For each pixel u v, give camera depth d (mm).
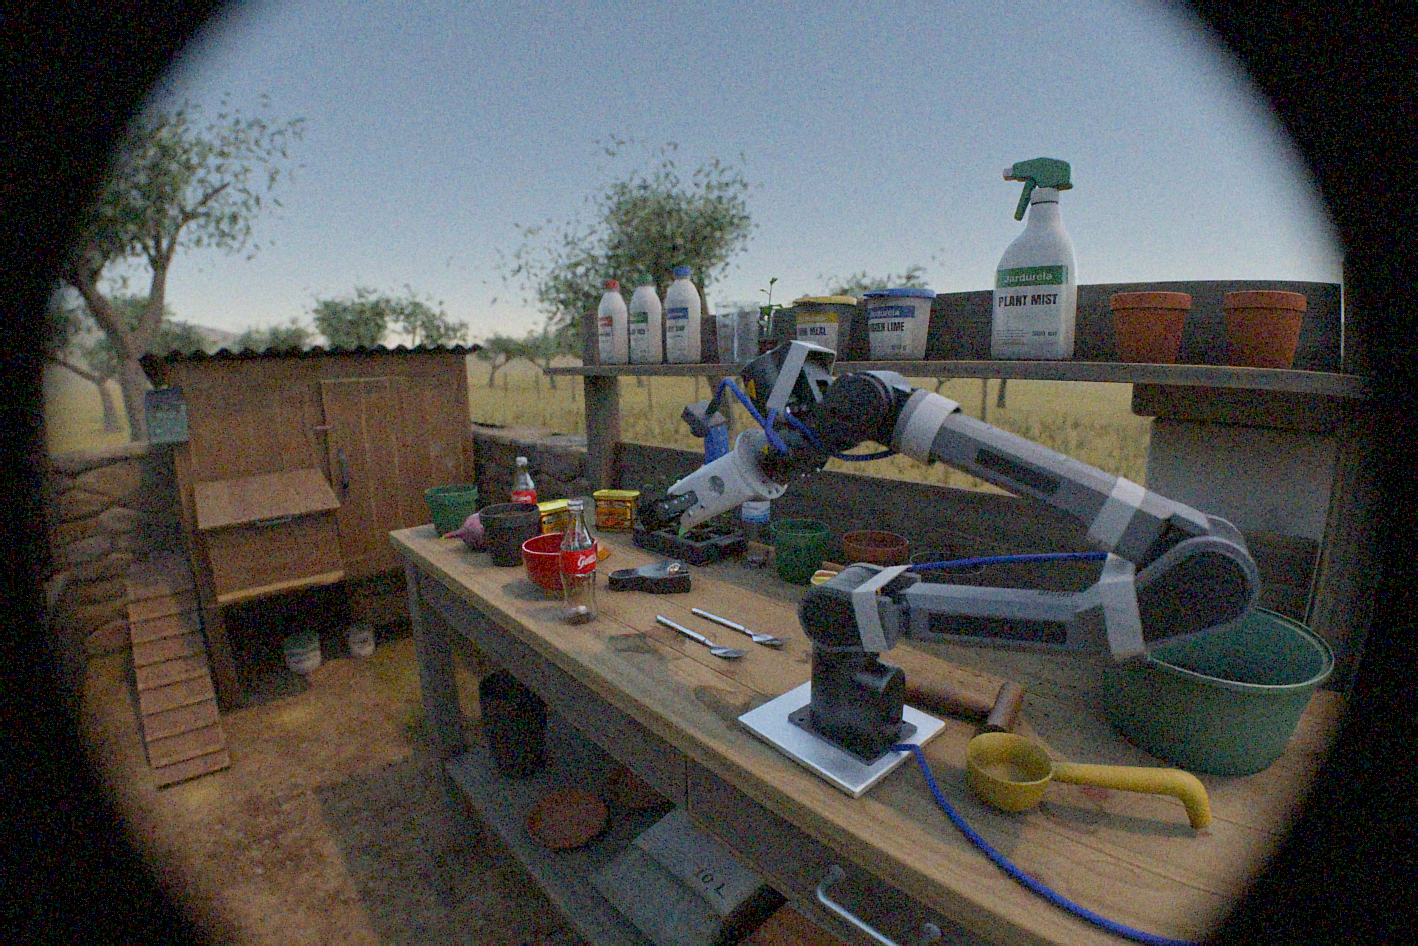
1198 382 563
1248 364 568
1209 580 338
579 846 1140
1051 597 440
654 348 1324
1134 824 426
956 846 425
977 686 654
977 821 449
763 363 542
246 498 1863
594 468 1641
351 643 2465
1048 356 727
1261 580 658
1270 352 547
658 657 737
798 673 694
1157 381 592
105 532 2314
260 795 1596
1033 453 418
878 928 484
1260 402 669
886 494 1046
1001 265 754
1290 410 644
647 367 1217
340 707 2104
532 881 1371
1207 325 670
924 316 863
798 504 1195
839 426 496
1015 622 439
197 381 1852
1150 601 362
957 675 680
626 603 908
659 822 1092
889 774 513
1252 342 558
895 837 438
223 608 2712
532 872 1072
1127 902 353
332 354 2230
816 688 560
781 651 749
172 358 1824
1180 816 426
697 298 1225
